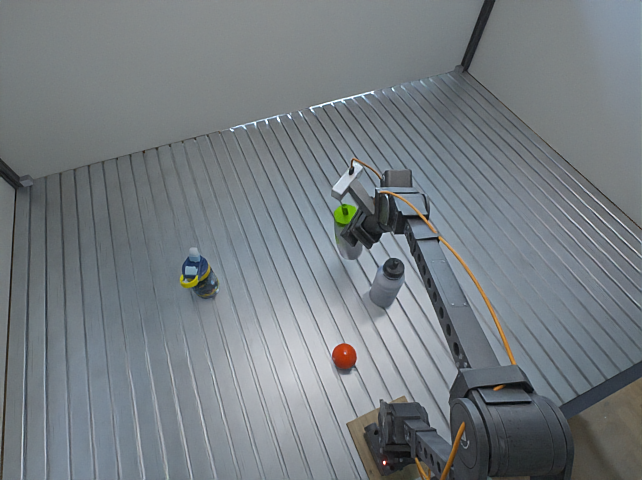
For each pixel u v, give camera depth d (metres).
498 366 0.334
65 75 1.001
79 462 0.767
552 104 1.269
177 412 0.828
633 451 1.521
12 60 0.924
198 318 0.961
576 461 1.499
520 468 0.288
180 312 0.958
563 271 1.039
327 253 1.063
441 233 1.108
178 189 1.194
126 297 0.979
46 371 0.876
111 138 1.207
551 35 1.191
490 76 1.482
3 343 0.895
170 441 0.792
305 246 1.076
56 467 0.762
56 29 0.909
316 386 0.858
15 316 0.945
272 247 1.073
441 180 1.229
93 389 0.849
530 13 1.233
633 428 1.569
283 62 1.234
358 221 0.760
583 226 1.129
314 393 0.850
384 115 1.417
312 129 1.367
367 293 0.994
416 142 1.333
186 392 0.848
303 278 1.017
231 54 1.140
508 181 1.230
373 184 1.232
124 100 1.122
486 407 0.307
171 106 1.201
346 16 1.191
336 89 1.418
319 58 1.277
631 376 0.881
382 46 1.342
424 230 0.551
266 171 1.243
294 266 1.038
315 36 1.204
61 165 1.213
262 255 1.057
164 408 0.828
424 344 0.918
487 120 1.408
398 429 0.622
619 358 0.902
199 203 1.162
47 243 1.073
